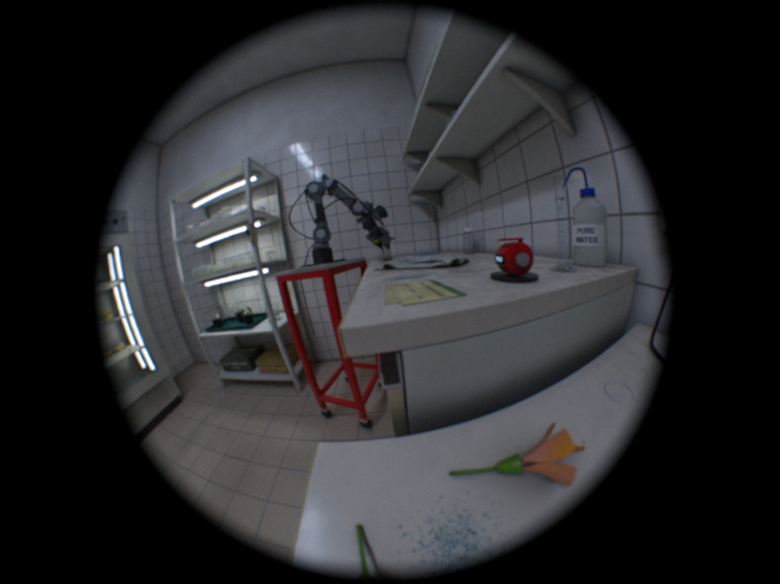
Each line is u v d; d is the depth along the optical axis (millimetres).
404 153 1078
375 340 141
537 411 124
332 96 1012
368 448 130
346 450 129
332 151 1149
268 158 1108
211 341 1452
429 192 1143
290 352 1284
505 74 179
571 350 170
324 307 1444
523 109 286
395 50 800
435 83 447
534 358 163
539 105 247
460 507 67
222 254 1263
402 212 1306
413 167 1222
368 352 143
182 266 1236
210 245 1212
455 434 131
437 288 217
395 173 1228
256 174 944
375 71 957
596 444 61
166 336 1155
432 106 582
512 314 145
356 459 119
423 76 796
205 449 538
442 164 729
